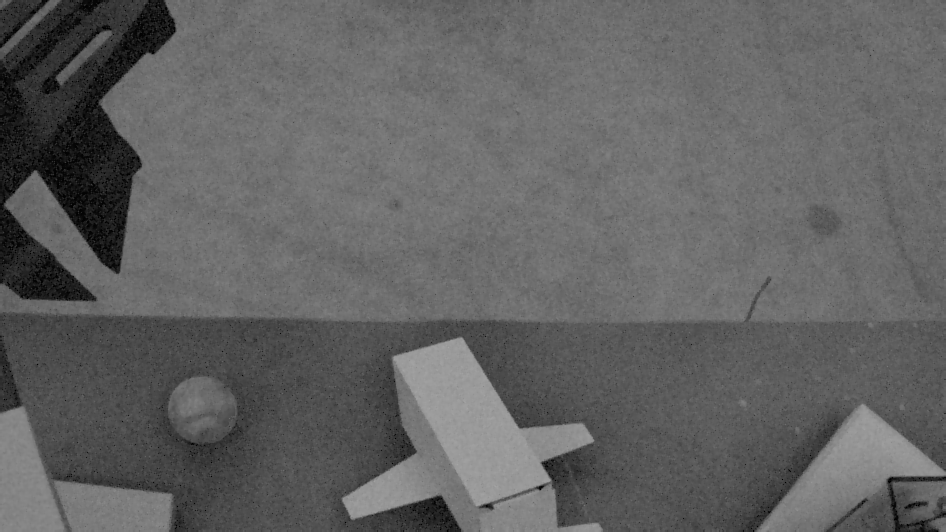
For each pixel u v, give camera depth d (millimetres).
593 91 1921
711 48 2049
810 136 1953
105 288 1523
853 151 1951
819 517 573
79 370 578
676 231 1762
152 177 1653
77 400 567
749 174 1867
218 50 1835
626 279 1688
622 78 1954
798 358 663
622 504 586
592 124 1872
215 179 1671
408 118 1810
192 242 1596
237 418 579
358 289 1596
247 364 599
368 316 1572
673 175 1834
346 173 1720
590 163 1818
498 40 1959
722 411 632
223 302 1545
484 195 1739
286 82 1815
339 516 556
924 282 1791
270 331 613
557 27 2007
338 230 1653
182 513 541
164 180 1654
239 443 570
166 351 595
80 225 410
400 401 584
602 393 626
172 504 523
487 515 512
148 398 576
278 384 595
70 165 364
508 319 1609
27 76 335
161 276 1552
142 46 359
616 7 2072
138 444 559
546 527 531
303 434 580
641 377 637
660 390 634
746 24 2114
